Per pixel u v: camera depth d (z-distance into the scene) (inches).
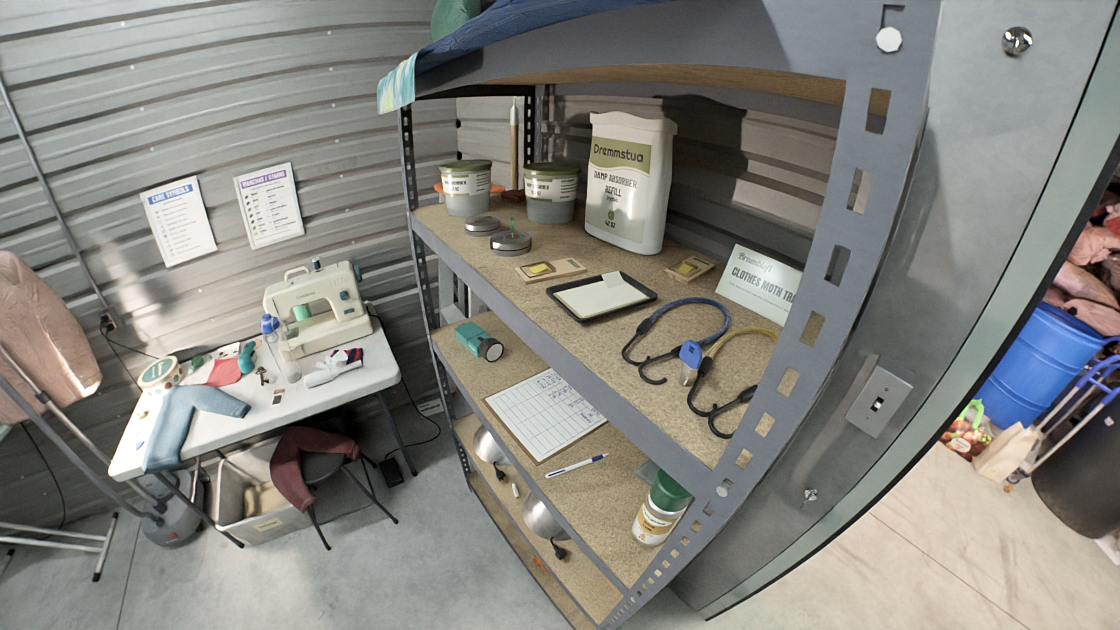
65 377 21.49
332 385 41.35
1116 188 37.56
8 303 14.95
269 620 31.37
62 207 21.17
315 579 39.41
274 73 34.94
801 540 23.33
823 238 5.60
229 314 45.35
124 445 25.00
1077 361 33.92
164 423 28.86
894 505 48.26
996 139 8.13
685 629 37.33
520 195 34.67
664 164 20.73
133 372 34.85
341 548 45.37
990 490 43.52
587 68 18.55
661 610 40.47
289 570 39.36
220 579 33.81
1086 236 38.40
